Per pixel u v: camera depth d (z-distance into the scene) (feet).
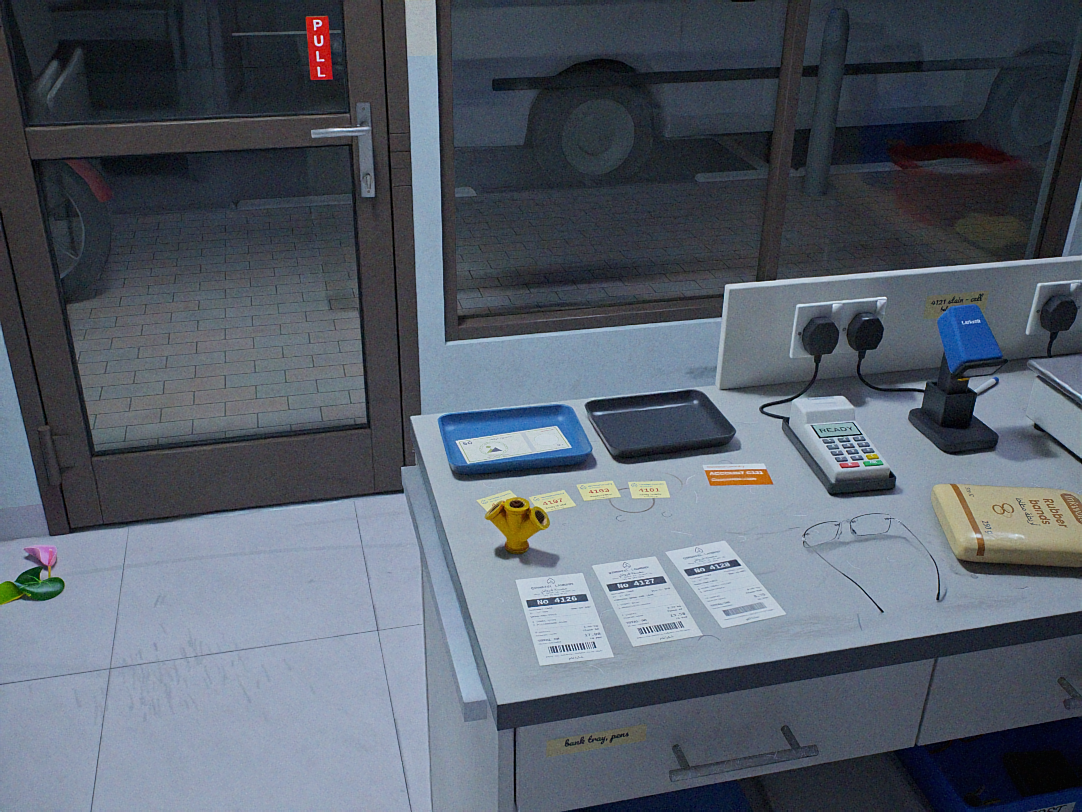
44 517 9.614
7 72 7.942
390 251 9.241
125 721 7.751
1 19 7.787
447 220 9.303
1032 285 5.853
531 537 4.519
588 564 4.362
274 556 9.477
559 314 10.064
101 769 7.363
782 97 9.624
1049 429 5.229
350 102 8.609
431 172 9.013
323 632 8.614
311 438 9.873
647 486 4.868
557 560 4.383
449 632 4.178
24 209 8.401
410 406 9.937
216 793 7.197
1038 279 5.844
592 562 4.374
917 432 5.330
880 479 4.824
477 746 4.353
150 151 8.422
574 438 5.199
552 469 4.987
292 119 8.561
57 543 9.601
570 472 4.966
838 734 4.163
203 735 7.644
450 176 9.134
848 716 4.129
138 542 9.630
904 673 4.093
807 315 5.464
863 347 5.535
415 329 9.601
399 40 8.459
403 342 9.631
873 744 4.238
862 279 5.583
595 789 3.988
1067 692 4.270
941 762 5.574
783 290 5.503
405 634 8.606
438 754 5.863
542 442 5.170
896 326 5.767
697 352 10.414
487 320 9.925
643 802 4.897
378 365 9.698
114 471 9.570
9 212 8.385
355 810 7.090
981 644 4.099
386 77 8.595
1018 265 5.773
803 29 9.302
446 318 9.716
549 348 10.021
